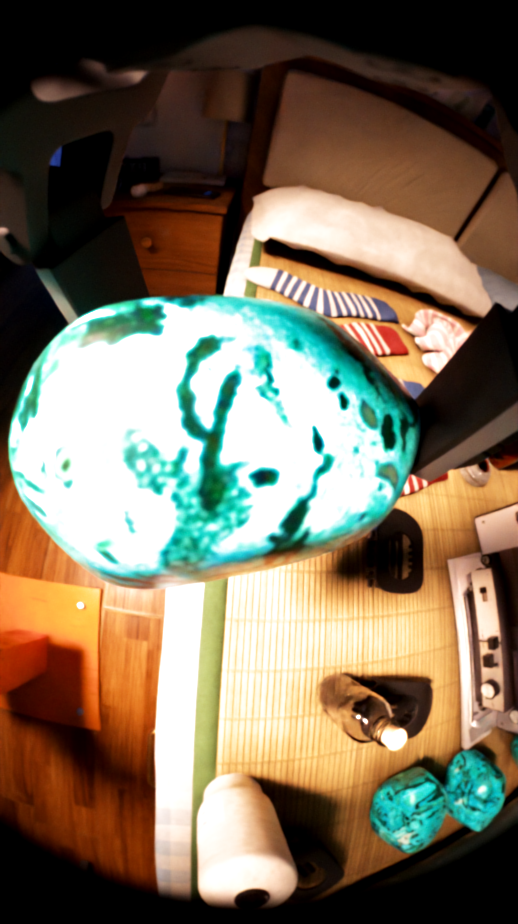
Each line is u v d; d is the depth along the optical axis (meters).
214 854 0.072
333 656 0.216
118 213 0.541
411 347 0.435
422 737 0.185
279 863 0.066
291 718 0.186
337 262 0.468
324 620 0.230
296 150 0.498
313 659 0.213
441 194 0.530
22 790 0.303
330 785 0.158
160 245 0.648
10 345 0.863
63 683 0.479
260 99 0.387
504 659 0.179
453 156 0.414
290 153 0.508
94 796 0.358
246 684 0.195
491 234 0.589
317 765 0.167
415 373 0.403
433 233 0.458
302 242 0.423
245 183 0.626
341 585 0.246
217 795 0.126
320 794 0.153
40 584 0.569
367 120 0.390
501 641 0.188
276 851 0.075
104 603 0.602
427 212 0.597
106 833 0.305
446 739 0.184
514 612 0.192
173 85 0.398
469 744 0.172
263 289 0.420
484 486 0.336
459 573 0.254
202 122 0.526
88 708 0.467
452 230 0.626
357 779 0.162
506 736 0.184
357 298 0.452
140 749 0.456
